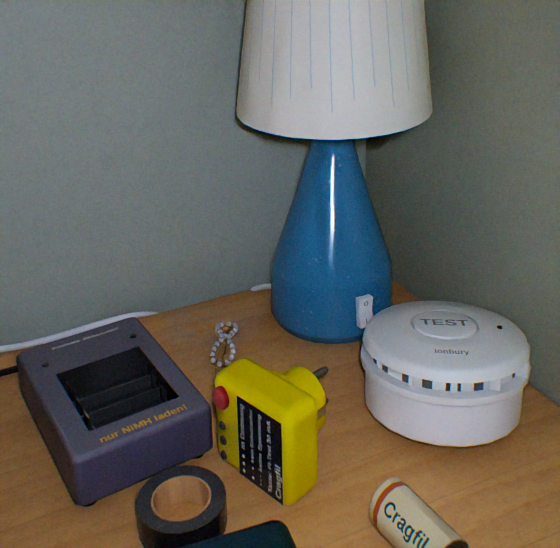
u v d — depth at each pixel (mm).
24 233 577
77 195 585
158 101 589
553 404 508
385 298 583
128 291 628
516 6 491
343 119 491
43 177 569
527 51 489
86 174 583
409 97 507
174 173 613
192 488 431
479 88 534
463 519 420
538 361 526
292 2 483
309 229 562
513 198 521
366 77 487
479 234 560
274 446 416
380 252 576
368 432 485
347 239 559
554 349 510
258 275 679
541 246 505
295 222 572
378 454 467
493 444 474
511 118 511
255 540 379
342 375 540
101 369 505
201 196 630
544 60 477
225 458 455
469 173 559
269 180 653
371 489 441
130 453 433
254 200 653
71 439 432
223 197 639
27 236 578
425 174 609
